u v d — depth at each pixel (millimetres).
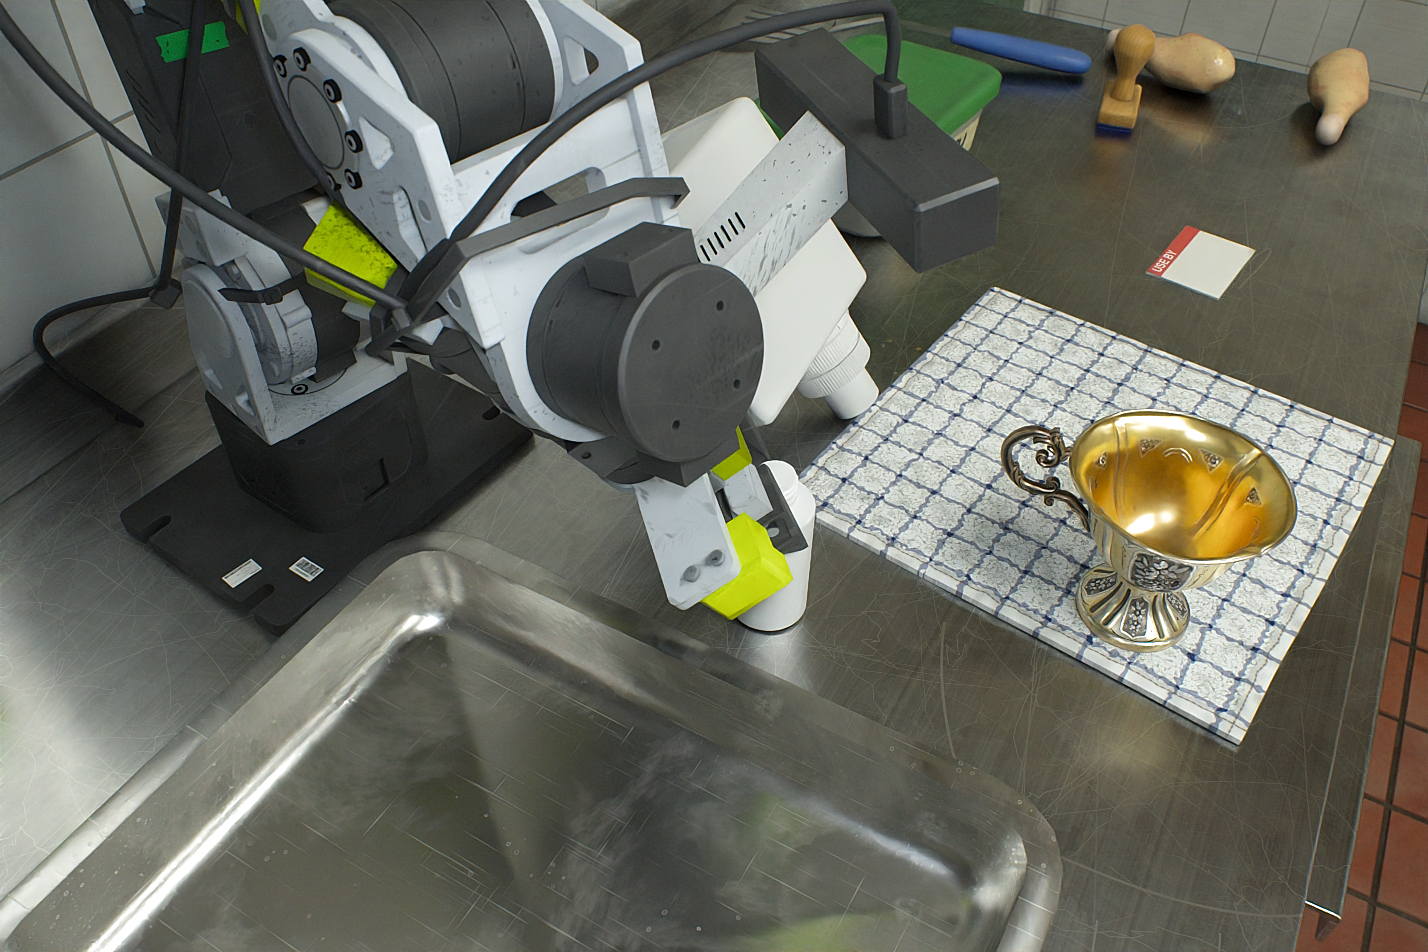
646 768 481
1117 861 452
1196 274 758
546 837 457
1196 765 485
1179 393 663
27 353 591
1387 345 707
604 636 492
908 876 446
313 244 365
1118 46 887
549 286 333
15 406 579
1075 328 708
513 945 424
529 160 294
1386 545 649
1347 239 798
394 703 503
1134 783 478
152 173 301
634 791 473
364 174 319
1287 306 736
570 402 330
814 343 574
